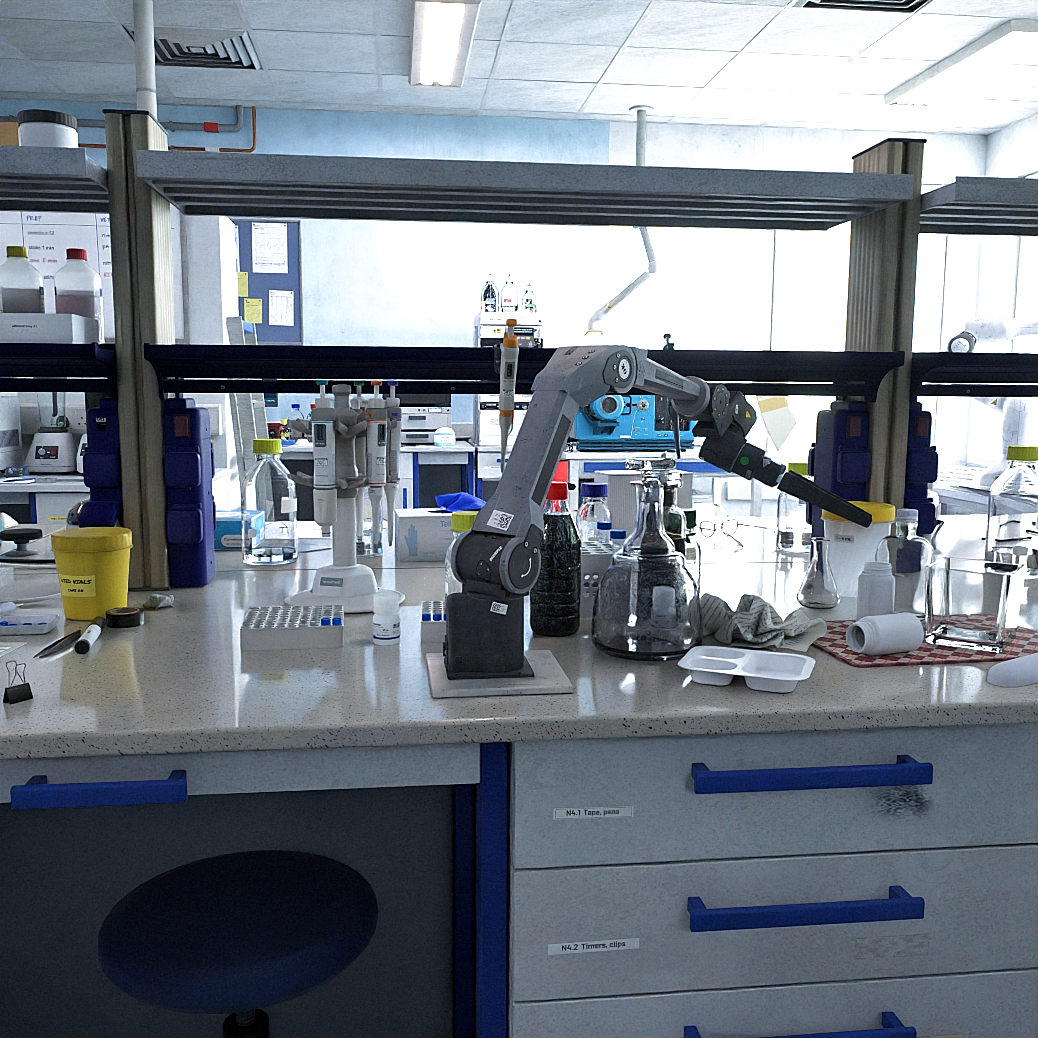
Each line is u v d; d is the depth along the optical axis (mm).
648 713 1007
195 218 3963
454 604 1096
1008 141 6365
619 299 5807
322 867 1325
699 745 1056
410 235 6243
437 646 1264
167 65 5222
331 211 1776
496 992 1104
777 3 4374
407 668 1164
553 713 1004
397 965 1613
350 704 1029
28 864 1522
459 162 1481
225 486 4047
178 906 1229
